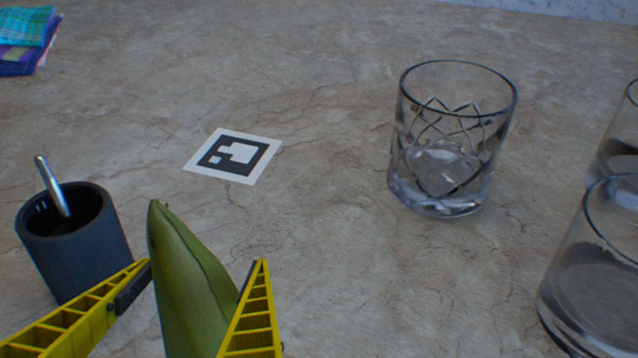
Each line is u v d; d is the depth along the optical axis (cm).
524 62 57.7
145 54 58.3
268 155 43.1
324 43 61.2
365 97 51.1
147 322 29.9
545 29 65.3
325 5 71.2
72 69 55.2
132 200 38.4
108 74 54.4
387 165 42.2
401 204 38.4
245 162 42.3
